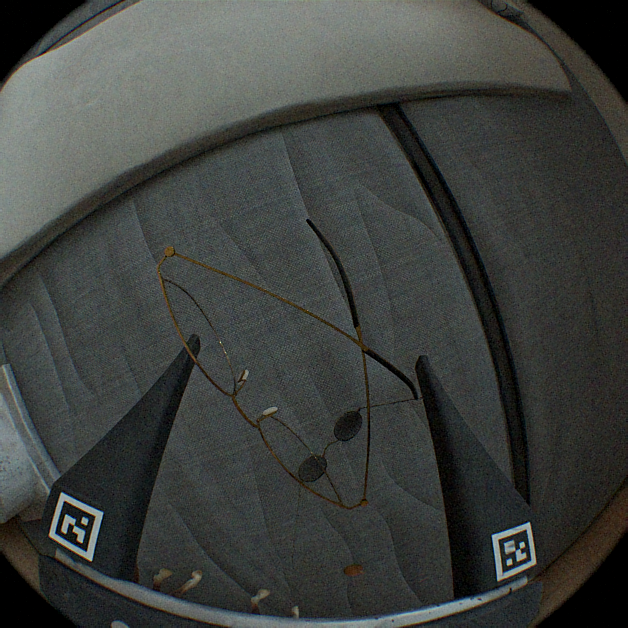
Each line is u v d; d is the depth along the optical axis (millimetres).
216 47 195
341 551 229
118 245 220
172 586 218
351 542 230
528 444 256
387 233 238
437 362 238
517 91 244
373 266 236
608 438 256
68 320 216
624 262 257
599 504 262
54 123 183
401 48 215
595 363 251
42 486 191
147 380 221
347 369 232
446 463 94
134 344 220
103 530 55
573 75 282
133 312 220
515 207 245
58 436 213
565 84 226
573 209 249
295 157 232
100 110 187
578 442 252
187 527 221
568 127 253
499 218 245
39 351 214
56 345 215
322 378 231
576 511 255
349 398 232
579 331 249
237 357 226
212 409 224
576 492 253
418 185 247
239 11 219
